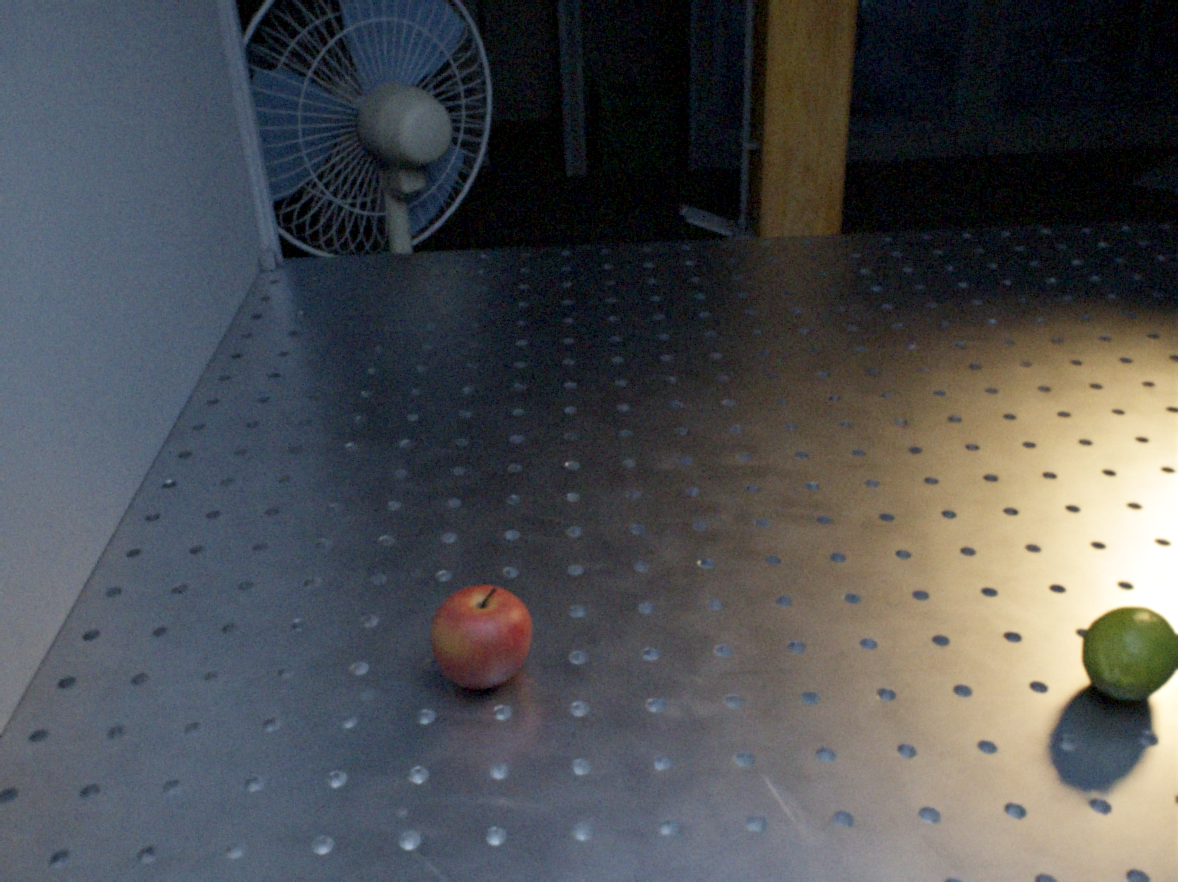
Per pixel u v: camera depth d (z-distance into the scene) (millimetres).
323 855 667
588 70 4925
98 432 932
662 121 4464
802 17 1830
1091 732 727
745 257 1418
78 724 765
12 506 787
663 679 782
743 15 4246
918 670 781
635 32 4856
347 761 728
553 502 970
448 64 4453
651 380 1151
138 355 1024
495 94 5171
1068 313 1250
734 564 888
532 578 882
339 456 1047
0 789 719
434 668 813
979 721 738
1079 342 1190
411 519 956
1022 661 785
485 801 697
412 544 926
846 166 4513
